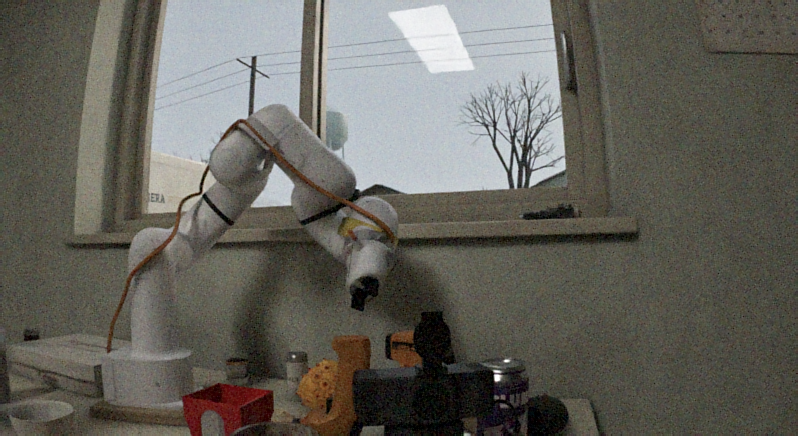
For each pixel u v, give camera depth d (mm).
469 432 643
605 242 793
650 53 782
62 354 770
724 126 733
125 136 1396
